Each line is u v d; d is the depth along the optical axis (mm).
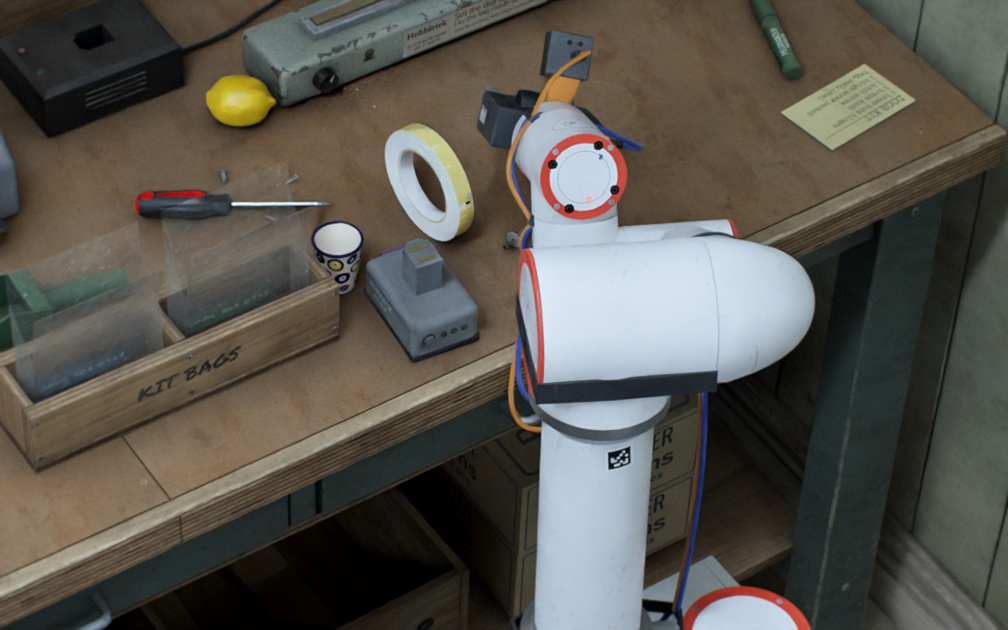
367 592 3534
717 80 3164
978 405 3484
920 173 3074
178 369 2753
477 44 3191
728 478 3698
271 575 3522
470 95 3131
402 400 2814
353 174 3037
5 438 2760
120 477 2731
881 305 3272
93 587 2774
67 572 2663
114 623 3408
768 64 3186
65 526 2686
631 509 2406
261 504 2768
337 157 3054
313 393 2816
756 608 2589
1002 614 3615
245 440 2770
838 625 3691
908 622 3765
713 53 3196
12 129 3066
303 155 3054
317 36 3093
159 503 2711
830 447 3448
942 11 3244
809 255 3143
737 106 3135
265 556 3543
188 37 3181
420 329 2823
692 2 3256
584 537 2412
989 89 3225
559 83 2768
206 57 3159
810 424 3838
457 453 2993
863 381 3353
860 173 3067
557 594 2465
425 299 2845
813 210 3024
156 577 2821
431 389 2825
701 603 2591
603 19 3230
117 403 2733
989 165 3142
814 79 3171
